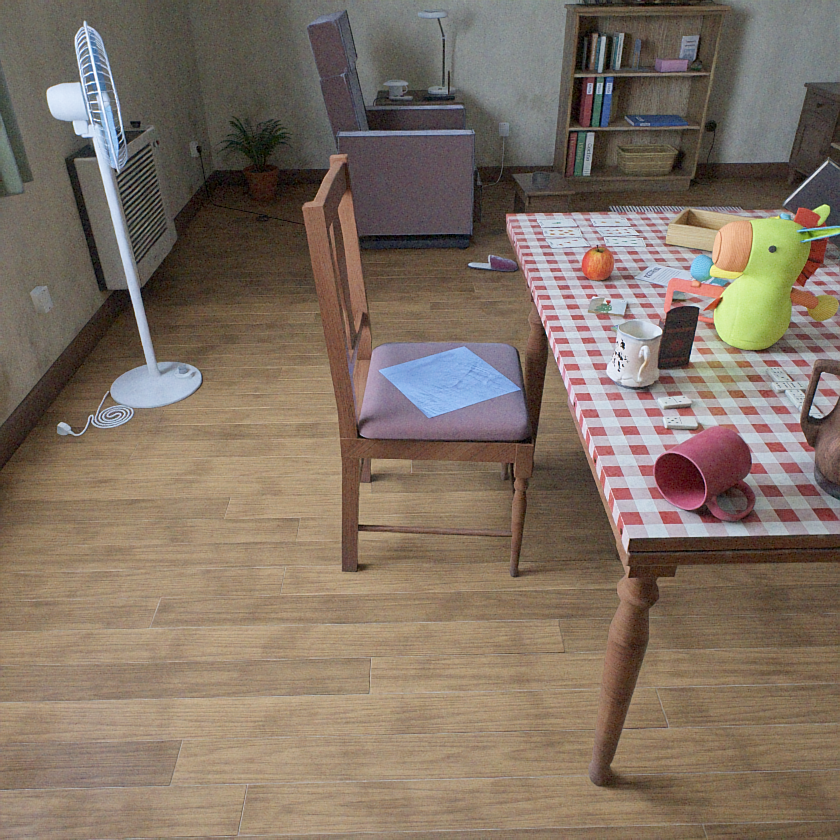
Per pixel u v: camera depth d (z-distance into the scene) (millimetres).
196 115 4584
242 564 1954
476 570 1928
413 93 4532
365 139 3554
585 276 1619
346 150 3581
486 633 1752
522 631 1756
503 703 1591
